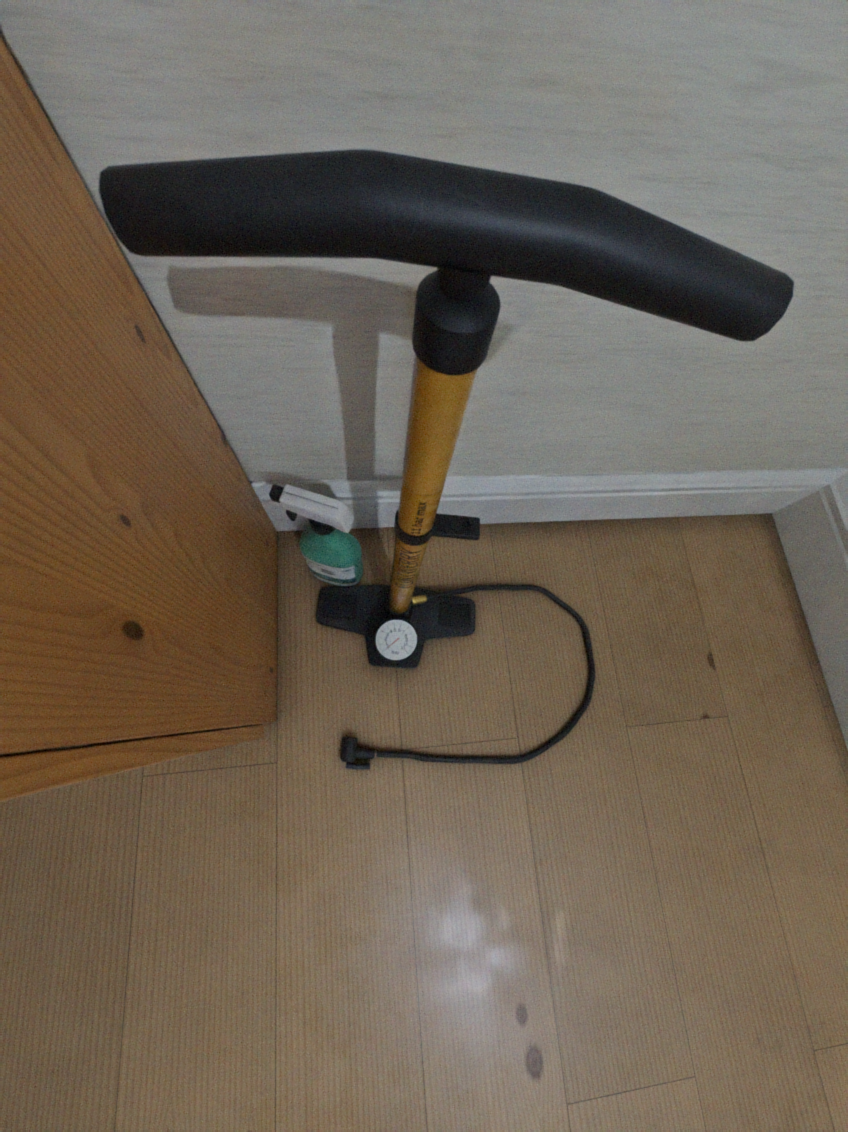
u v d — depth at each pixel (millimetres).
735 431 624
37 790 203
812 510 820
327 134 265
